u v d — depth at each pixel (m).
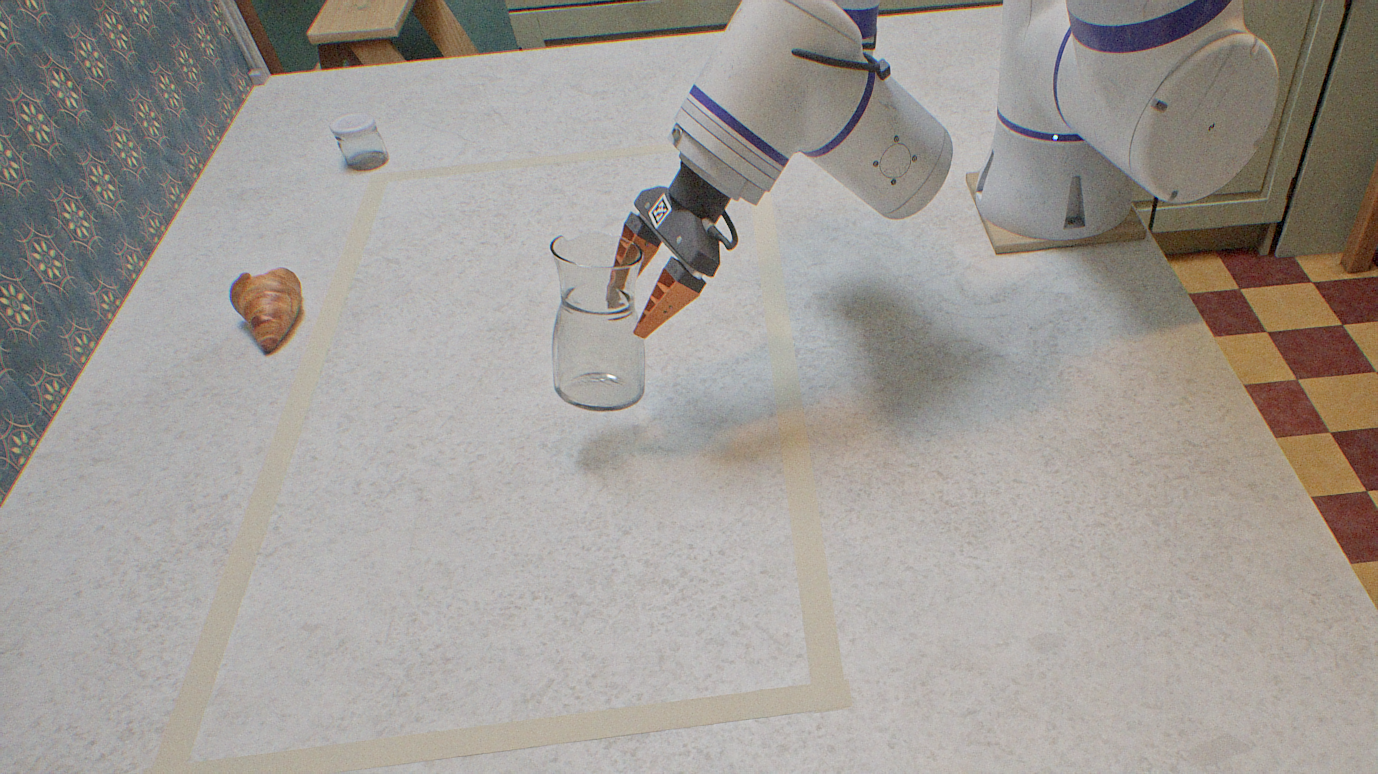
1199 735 0.768
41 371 1.064
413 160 1.419
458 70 1.613
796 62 0.794
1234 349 2.363
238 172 1.417
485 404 1.057
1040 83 1.057
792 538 0.916
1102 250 1.202
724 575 0.890
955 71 1.538
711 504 0.948
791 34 0.782
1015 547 0.899
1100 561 0.885
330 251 1.269
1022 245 1.198
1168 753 0.759
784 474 0.970
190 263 1.264
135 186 1.267
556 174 1.374
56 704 0.827
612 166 1.383
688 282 0.869
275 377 1.103
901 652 0.829
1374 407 2.215
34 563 0.933
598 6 1.958
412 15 2.357
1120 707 0.787
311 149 1.454
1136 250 1.200
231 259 1.266
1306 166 2.406
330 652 0.851
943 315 1.128
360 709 0.812
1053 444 0.984
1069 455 0.973
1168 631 0.833
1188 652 0.818
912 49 1.596
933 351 1.086
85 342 1.138
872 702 0.799
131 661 0.853
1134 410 1.012
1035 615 0.849
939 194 1.300
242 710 0.816
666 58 1.610
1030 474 0.958
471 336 1.137
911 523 0.922
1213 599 0.853
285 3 2.306
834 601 0.866
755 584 0.882
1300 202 2.482
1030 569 0.882
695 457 0.991
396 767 0.776
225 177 1.409
